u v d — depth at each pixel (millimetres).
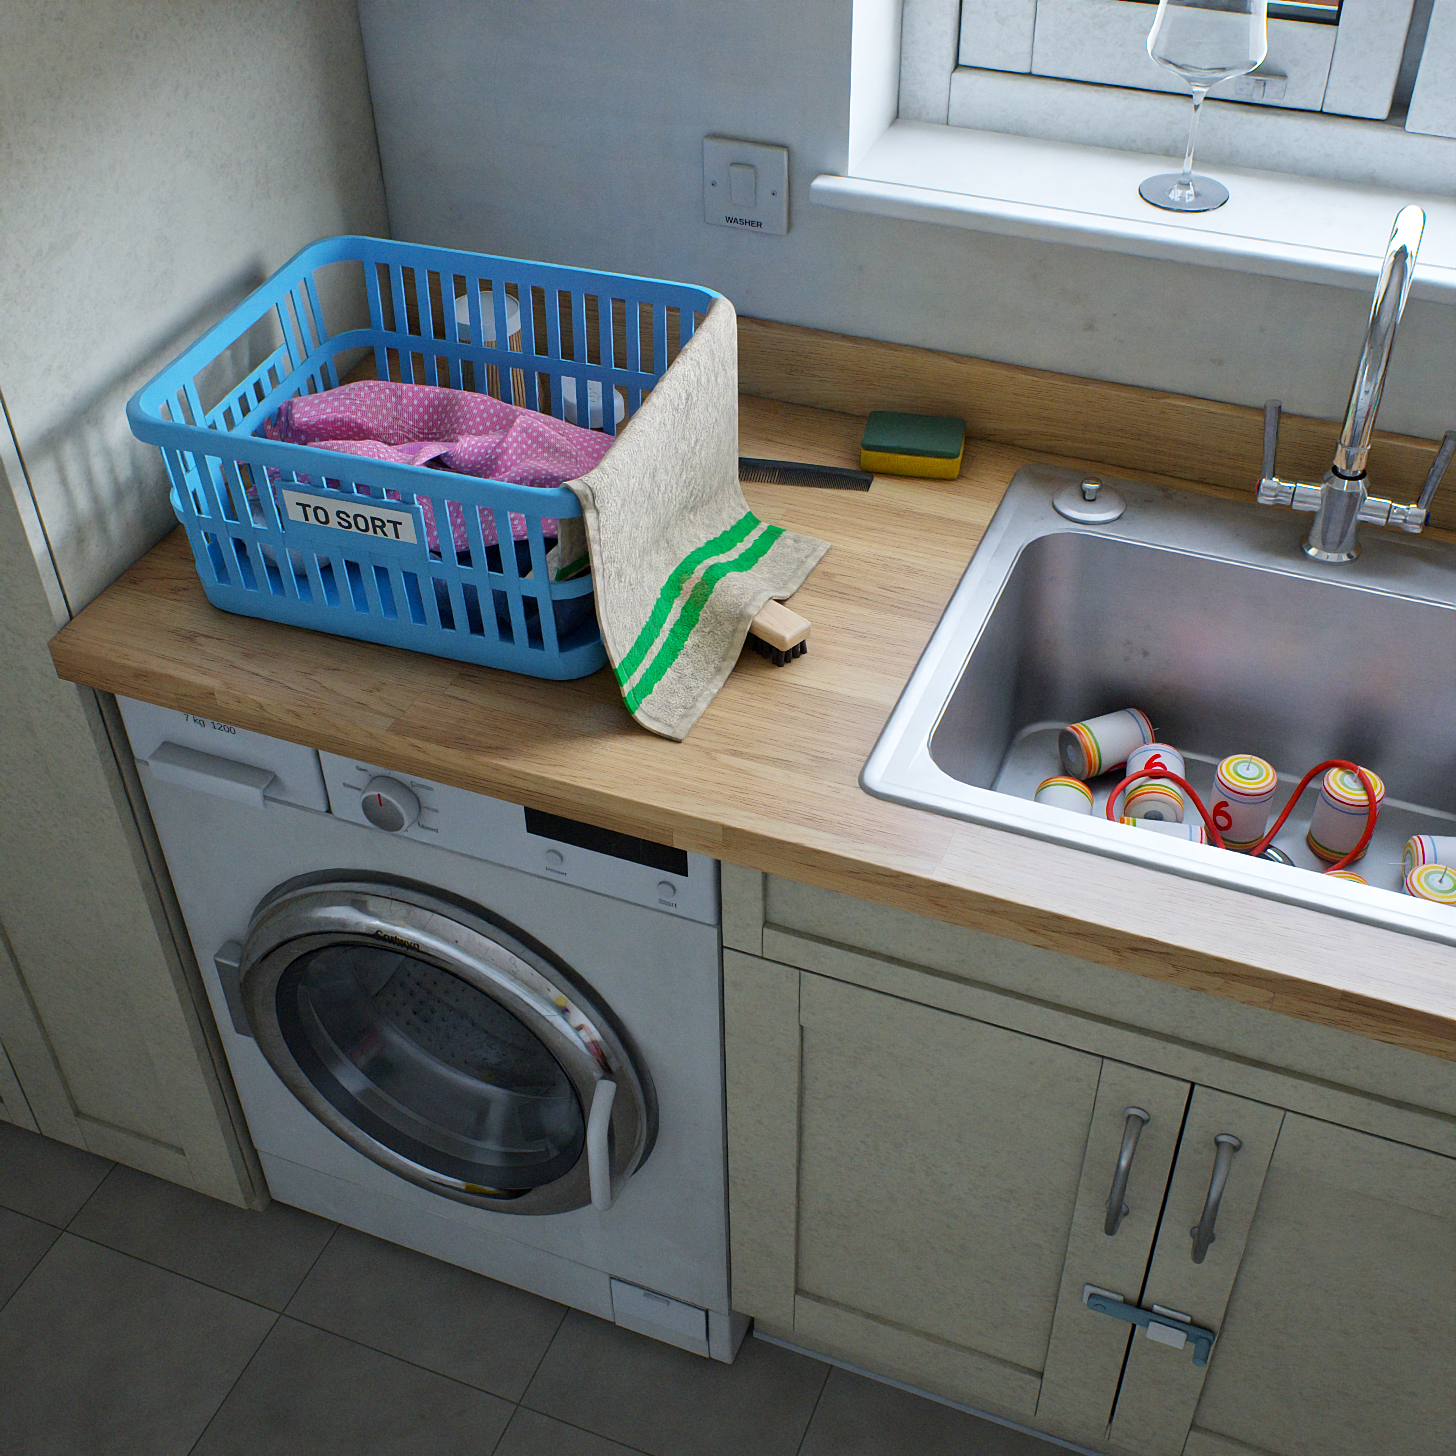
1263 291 1594
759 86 1654
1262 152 1663
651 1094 1728
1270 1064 1369
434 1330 2041
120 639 1549
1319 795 1616
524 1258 2012
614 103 1721
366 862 1655
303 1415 1965
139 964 1867
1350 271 1524
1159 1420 1712
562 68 1719
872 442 1715
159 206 1554
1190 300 1625
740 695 1480
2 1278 2099
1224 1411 1676
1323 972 1243
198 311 1638
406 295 1935
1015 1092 1504
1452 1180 1362
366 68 1798
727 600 1516
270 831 1682
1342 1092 1349
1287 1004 1258
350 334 1738
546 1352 2018
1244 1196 1464
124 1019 1969
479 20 1721
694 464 1555
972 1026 1461
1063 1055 1441
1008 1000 1425
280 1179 2118
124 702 1636
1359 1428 1613
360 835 1632
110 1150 2170
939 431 1729
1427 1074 1315
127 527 1616
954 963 1434
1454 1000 1223
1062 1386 1739
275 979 1761
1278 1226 1483
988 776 1694
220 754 1630
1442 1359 1510
